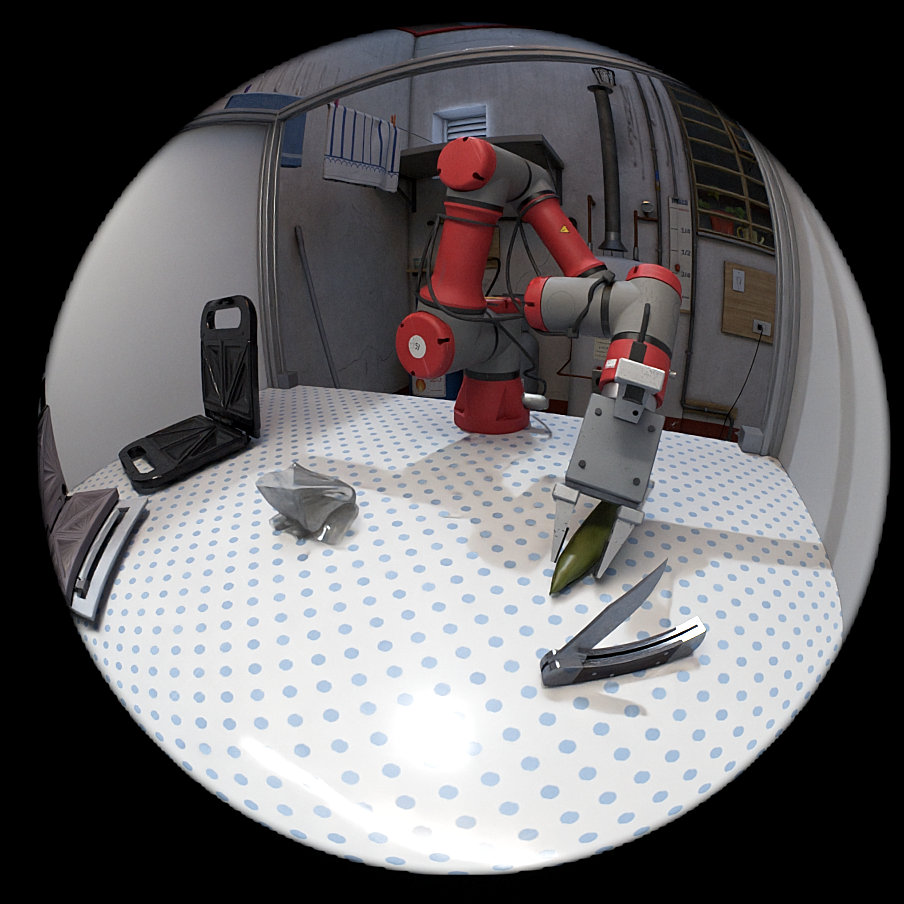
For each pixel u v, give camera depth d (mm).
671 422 2020
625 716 207
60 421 394
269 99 693
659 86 1167
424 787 168
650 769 161
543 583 337
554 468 535
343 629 286
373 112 1562
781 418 522
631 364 275
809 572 292
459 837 131
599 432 334
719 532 384
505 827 138
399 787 167
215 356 636
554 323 408
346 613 303
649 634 272
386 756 188
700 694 208
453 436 637
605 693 227
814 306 378
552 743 196
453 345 498
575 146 1624
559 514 336
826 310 335
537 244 1948
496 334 570
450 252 458
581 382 1812
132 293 517
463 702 229
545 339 2142
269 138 669
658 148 1441
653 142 1417
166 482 468
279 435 650
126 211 396
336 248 1683
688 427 2006
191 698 195
